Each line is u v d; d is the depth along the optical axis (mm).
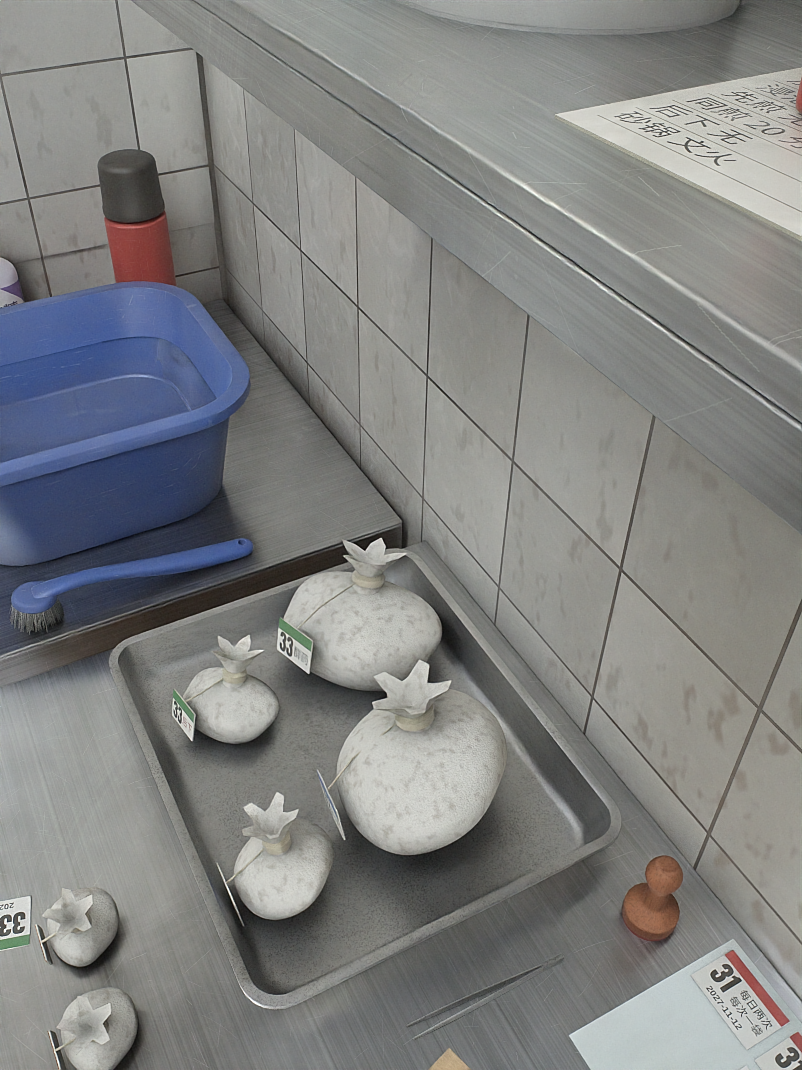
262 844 722
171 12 461
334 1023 684
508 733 868
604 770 846
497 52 336
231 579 1017
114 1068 659
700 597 666
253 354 1343
